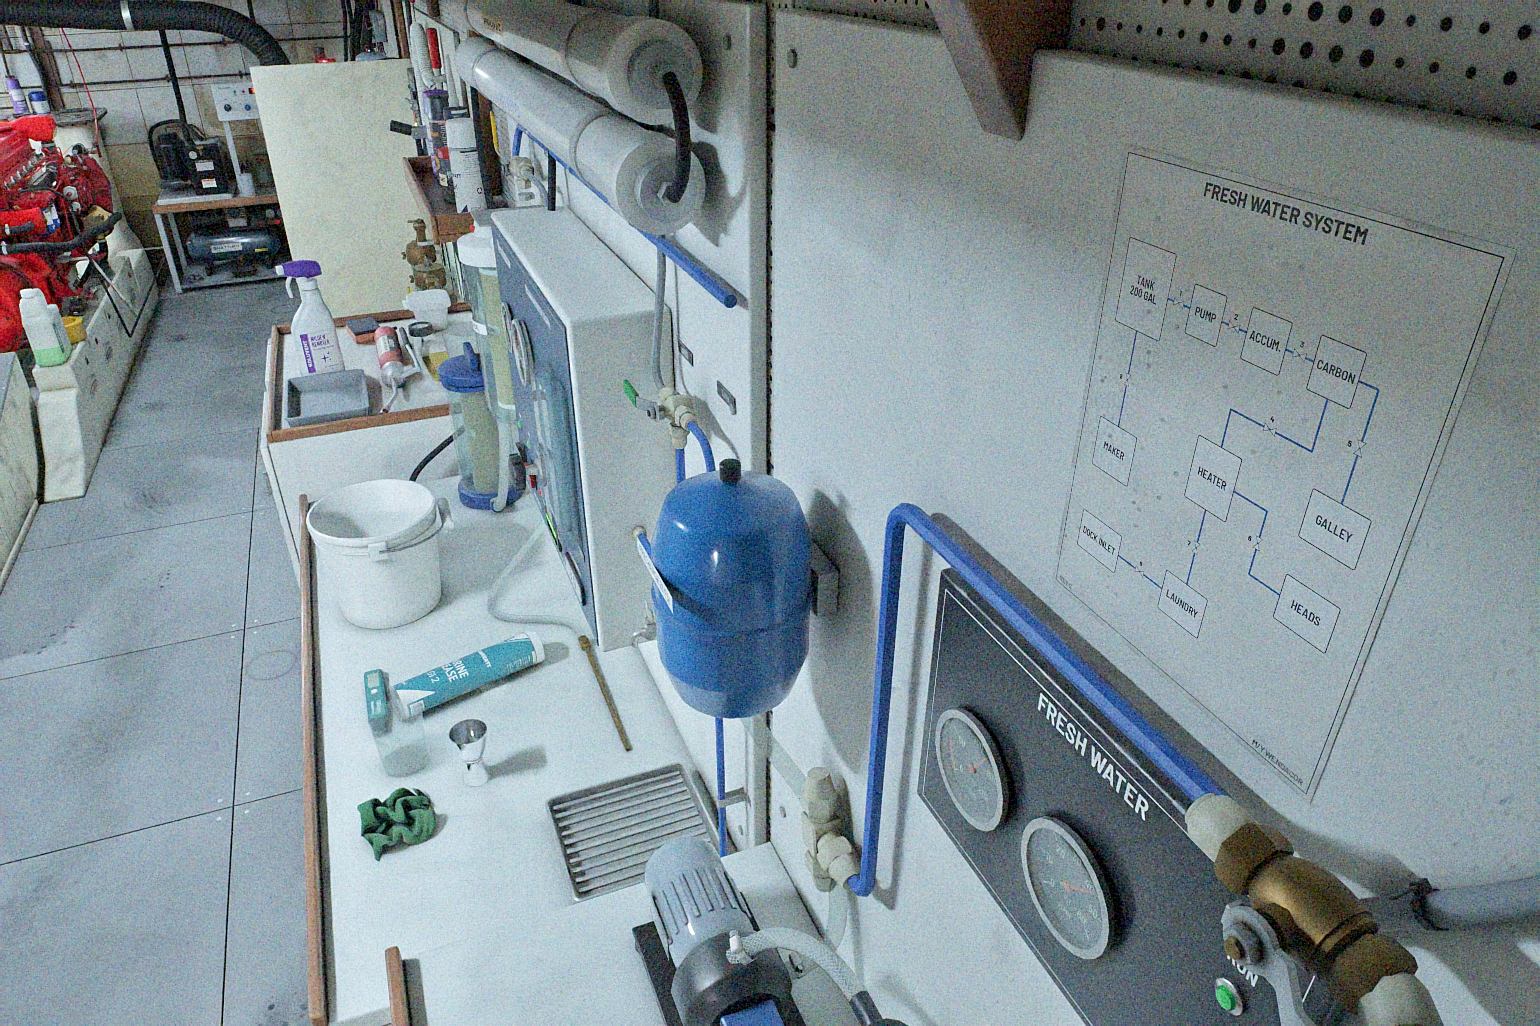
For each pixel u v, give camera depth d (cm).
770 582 72.3
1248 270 36.8
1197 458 41.1
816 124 67.7
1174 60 40.7
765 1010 85.3
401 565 163.7
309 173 380.8
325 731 147.2
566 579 182.4
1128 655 47.7
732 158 83.4
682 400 101.6
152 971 200.0
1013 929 63.5
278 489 208.5
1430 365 31.0
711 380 100.3
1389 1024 28.7
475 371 191.0
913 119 56.3
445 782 138.6
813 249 72.0
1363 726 35.9
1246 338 37.5
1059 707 51.5
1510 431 29.1
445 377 190.5
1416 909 33.3
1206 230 38.3
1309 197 33.8
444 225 198.3
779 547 72.3
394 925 118.3
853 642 79.1
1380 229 31.6
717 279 92.8
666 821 130.0
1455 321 29.9
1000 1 43.9
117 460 396.4
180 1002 194.2
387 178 392.4
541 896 122.2
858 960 92.6
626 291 113.4
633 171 84.7
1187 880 44.6
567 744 145.3
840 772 87.5
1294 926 31.5
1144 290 42.1
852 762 84.3
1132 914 48.9
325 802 135.1
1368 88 33.2
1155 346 42.1
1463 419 30.3
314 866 123.1
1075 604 50.9
